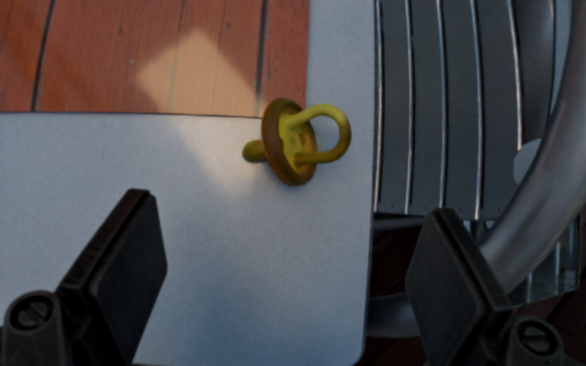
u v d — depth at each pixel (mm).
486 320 63
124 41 172
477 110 467
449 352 73
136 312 80
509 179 421
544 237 118
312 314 186
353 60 192
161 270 99
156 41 175
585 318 919
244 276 181
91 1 169
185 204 178
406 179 558
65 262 168
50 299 57
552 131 114
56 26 166
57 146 168
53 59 166
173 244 177
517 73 416
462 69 487
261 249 183
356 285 189
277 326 183
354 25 192
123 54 172
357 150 191
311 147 180
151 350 173
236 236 181
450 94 504
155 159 176
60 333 51
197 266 178
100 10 170
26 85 163
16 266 163
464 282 71
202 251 179
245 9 181
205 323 178
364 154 191
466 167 477
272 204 184
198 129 180
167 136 177
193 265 178
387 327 195
